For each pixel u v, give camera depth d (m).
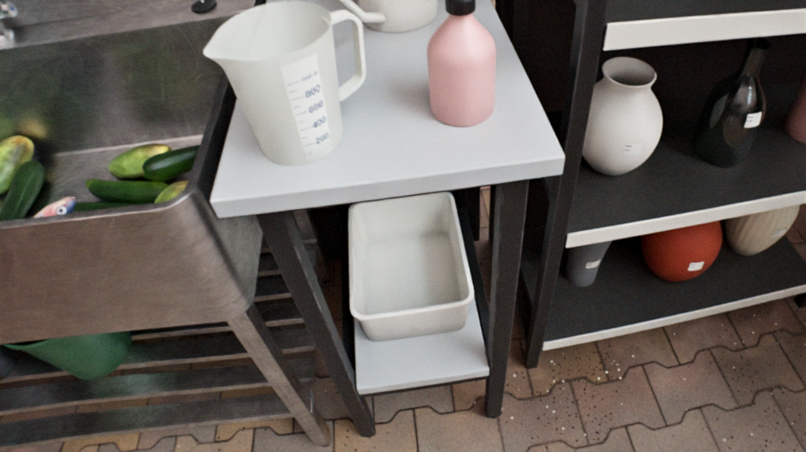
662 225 0.929
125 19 0.888
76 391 1.016
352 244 1.067
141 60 0.893
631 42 0.648
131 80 0.914
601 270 1.325
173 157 0.862
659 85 1.217
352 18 0.561
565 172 0.796
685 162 1.031
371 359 1.000
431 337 1.034
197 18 0.870
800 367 1.213
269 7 0.560
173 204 0.532
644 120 0.897
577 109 0.715
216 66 0.927
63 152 0.985
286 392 0.900
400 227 1.216
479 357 0.997
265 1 0.973
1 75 0.861
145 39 0.870
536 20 1.051
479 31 0.560
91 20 0.896
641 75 0.930
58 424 0.963
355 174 0.559
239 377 1.048
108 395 1.011
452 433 1.150
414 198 1.166
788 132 1.079
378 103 0.656
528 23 1.053
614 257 1.355
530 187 1.384
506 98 0.655
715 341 1.288
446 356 1.001
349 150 0.590
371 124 0.624
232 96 0.725
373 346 1.022
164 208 0.528
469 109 0.596
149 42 0.875
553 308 1.247
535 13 1.040
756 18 0.651
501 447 1.121
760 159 1.028
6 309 0.611
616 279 1.301
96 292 0.612
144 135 0.993
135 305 0.643
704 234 1.141
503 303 0.813
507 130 0.607
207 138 0.615
